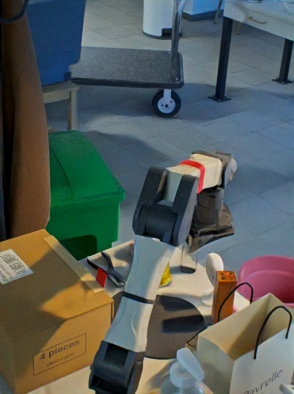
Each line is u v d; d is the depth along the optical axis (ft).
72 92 12.380
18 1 5.422
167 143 14.219
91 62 15.464
